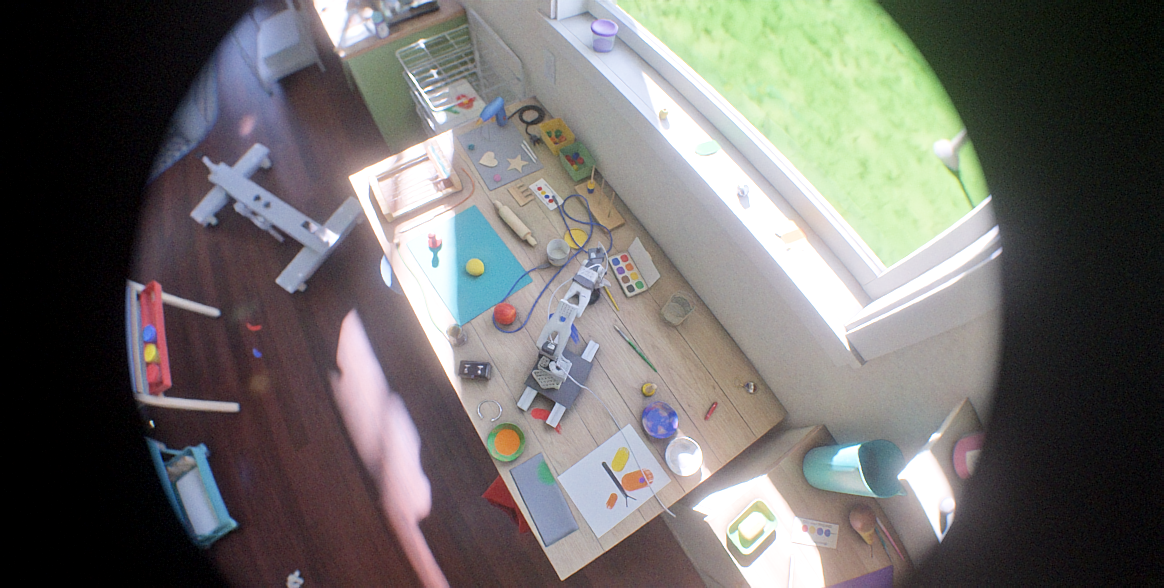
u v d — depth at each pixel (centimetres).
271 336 188.0
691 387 111.3
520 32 133.3
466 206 131.3
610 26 99.2
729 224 91.2
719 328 118.0
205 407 154.6
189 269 200.4
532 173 137.1
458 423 176.4
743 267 96.5
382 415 176.4
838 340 75.9
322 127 239.6
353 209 198.8
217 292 195.7
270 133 238.1
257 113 245.5
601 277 104.1
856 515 83.8
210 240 207.5
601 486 101.1
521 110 147.4
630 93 97.9
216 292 195.7
